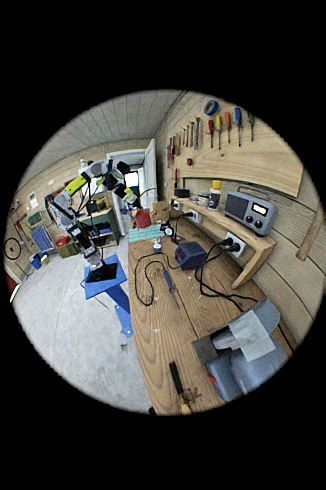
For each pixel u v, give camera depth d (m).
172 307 0.332
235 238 0.325
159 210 0.864
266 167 0.173
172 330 0.266
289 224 0.183
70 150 0.725
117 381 0.401
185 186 0.860
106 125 0.539
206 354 0.132
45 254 1.768
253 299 0.307
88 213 1.659
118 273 0.529
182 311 0.318
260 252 0.225
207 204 0.526
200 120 0.286
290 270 0.198
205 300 0.346
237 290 0.362
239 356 0.097
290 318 0.160
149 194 1.892
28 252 1.389
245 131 0.145
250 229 0.313
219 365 0.134
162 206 0.849
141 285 0.408
